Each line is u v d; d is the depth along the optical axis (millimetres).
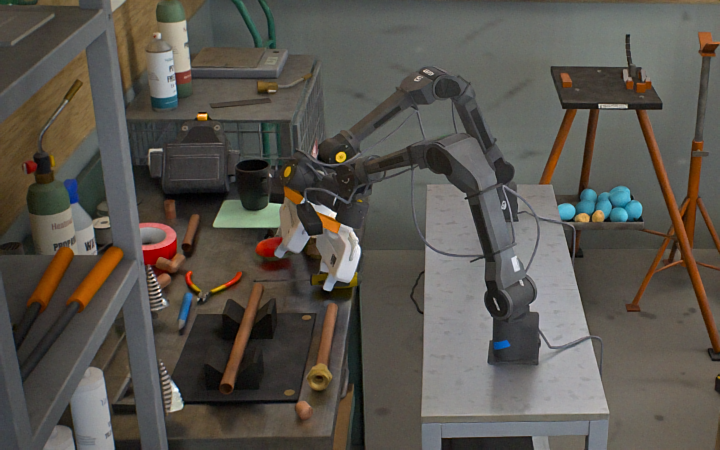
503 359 1993
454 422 1840
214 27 3941
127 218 1494
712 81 4164
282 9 3932
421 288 4071
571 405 1871
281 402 1833
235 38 3963
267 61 3168
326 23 3965
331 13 3951
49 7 1372
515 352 1988
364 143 4167
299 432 1757
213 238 2410
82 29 1291
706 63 3722
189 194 2631
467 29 4011
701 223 4414
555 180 4288
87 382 1490
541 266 2357
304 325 2062
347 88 4072
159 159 2598
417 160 1956
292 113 2841
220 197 2620
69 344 1309
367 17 3966
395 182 4243
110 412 1792
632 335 3799
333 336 2037
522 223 2561
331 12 3949
